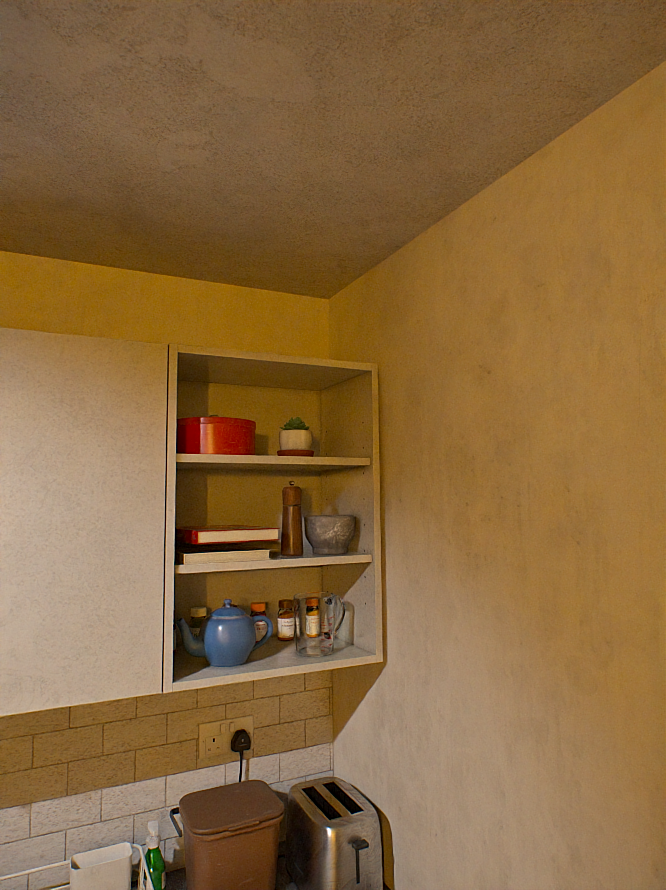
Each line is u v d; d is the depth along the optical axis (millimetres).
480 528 1177
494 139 1035
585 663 942
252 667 1347
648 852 835
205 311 1679
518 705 1069
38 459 1167
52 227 1348
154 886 1360
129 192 1199
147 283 1617
